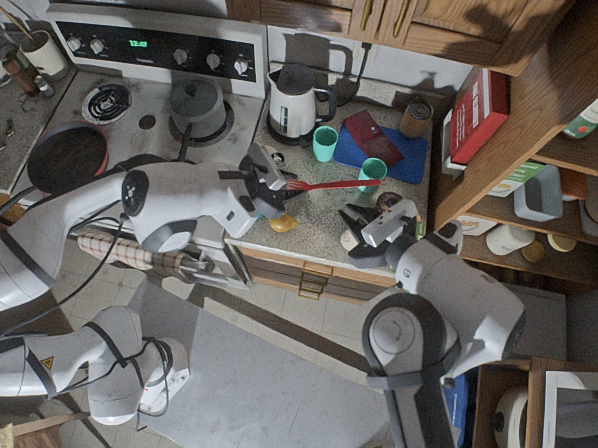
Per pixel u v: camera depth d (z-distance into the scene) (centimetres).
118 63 117.5
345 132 116.6
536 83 62.9
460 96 105.4
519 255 124.2
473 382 170.5
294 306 186.2
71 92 120.7
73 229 59.3
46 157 109.2
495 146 76.5
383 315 39.0
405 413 34.9
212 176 53.4
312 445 97.7
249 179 60.3
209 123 108.7
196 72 115.4
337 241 103.7
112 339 69.1
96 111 116.6
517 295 135.1
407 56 101.8
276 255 116.3
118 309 73.7
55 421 120.1
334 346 179.7
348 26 61.6
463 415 136.7
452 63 100.2
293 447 97.4
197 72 115.3
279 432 98.7
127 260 110.8
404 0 51.3
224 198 54.9
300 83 95.8
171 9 101.7
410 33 60.0
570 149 64.6
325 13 59.9
